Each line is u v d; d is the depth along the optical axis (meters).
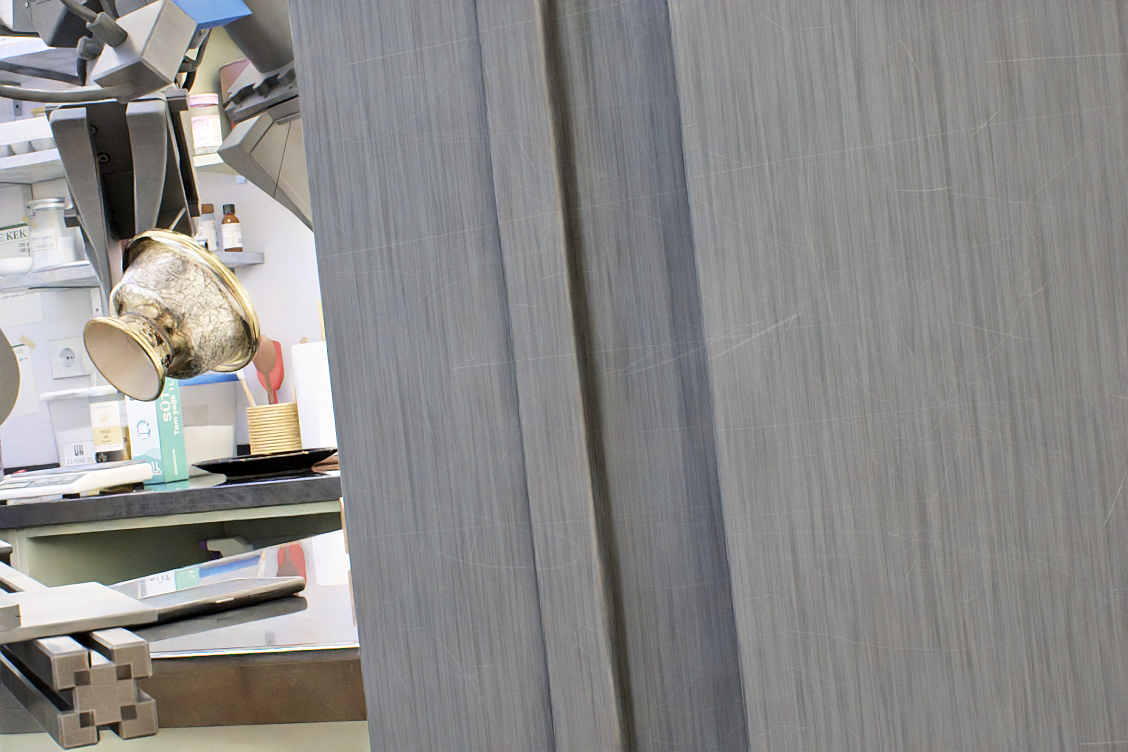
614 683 0.725
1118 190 0.614
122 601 0.973
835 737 0.654
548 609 0.731
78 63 1.247
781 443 0.656
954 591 0.638
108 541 3.720
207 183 4.089
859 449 0.647
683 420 0.720
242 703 1.110
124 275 1.136
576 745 0.729
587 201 0.730
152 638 1.221
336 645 1.092
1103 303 0.617
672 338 0.720
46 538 3.556
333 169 0.768
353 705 1.083
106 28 1.035
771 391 0.657
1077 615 0.624
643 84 0.720
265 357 3.866
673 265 0.719
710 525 0.718
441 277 0.753
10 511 3.488
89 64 1.243
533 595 0.745
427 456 0.759
